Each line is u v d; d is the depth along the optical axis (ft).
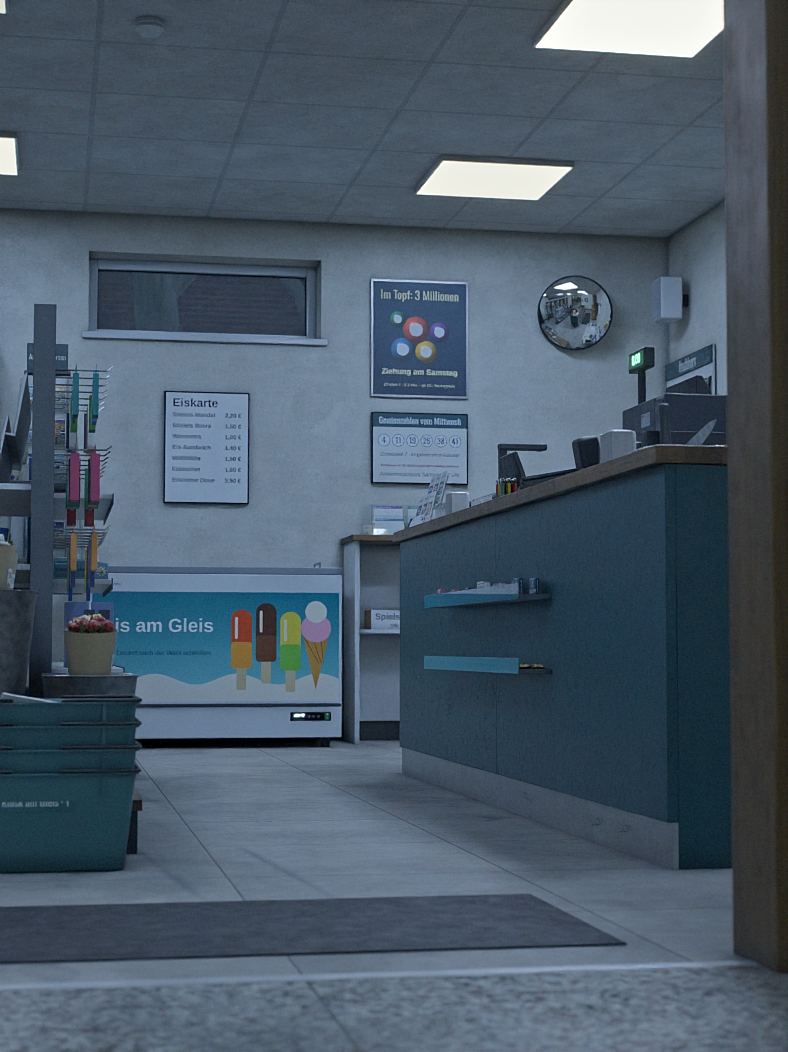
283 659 28.450
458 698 19.533
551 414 31.841
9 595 13.909
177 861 13.336
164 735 28.033
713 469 13.116
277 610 28.482
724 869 12.888
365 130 25.718
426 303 31.497
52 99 24.278
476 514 18.476
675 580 13.009
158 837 15.019
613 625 14.188
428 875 12.532
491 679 18.085
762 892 8.962
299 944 9.533
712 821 12.943
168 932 9.929
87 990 8.318
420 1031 7.437
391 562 31.050
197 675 28.185
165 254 30.801
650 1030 7.461
